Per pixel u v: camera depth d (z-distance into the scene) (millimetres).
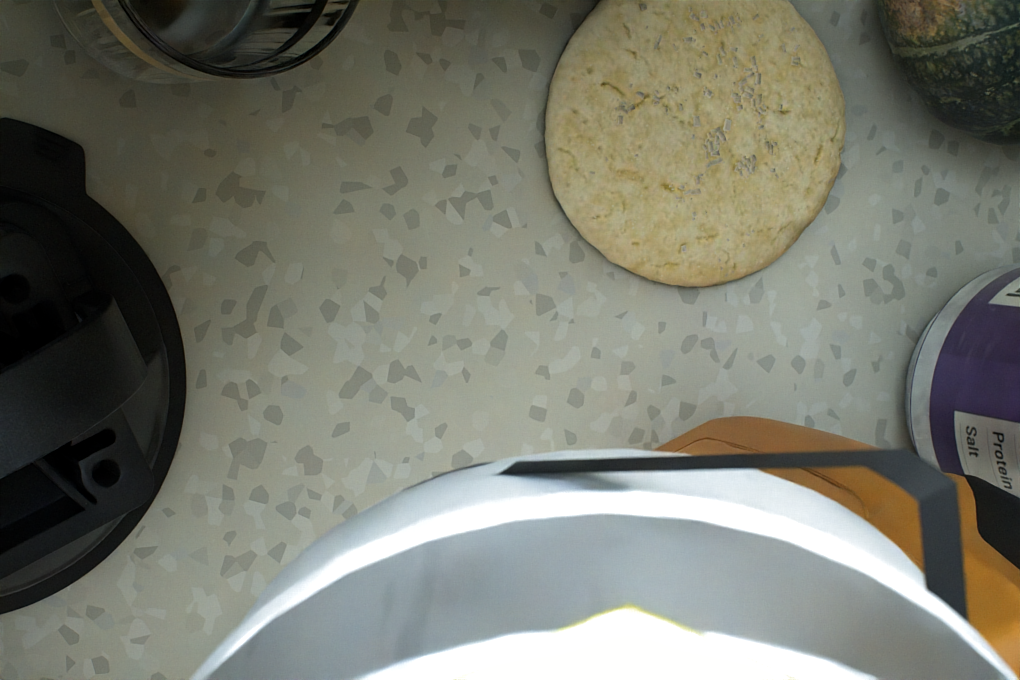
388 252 389
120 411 339
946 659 121
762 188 416
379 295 390
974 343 421
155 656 377
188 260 371
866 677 110
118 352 324
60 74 356
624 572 117
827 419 442
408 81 387
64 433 311
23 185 354
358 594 124
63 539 337
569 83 396
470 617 114
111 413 319
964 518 330
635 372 418
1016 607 285
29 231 346
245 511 382
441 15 389
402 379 394
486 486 171
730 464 150
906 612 125
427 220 392
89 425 314
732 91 410
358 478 392
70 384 314
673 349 422
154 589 375
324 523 390
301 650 120
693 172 408
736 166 413
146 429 355
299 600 131
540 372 408
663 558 120
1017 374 405
